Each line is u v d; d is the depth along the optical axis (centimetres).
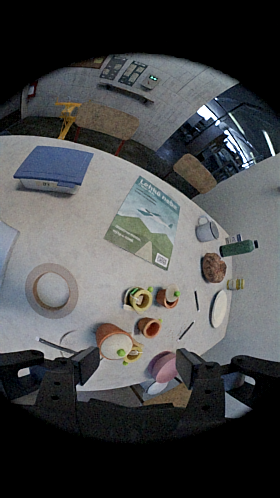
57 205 23.1
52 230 21.9
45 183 18.8
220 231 65.3
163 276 34.0
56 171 18.1
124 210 31.3
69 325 19.5
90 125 37.4
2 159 13.2
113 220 29.1
